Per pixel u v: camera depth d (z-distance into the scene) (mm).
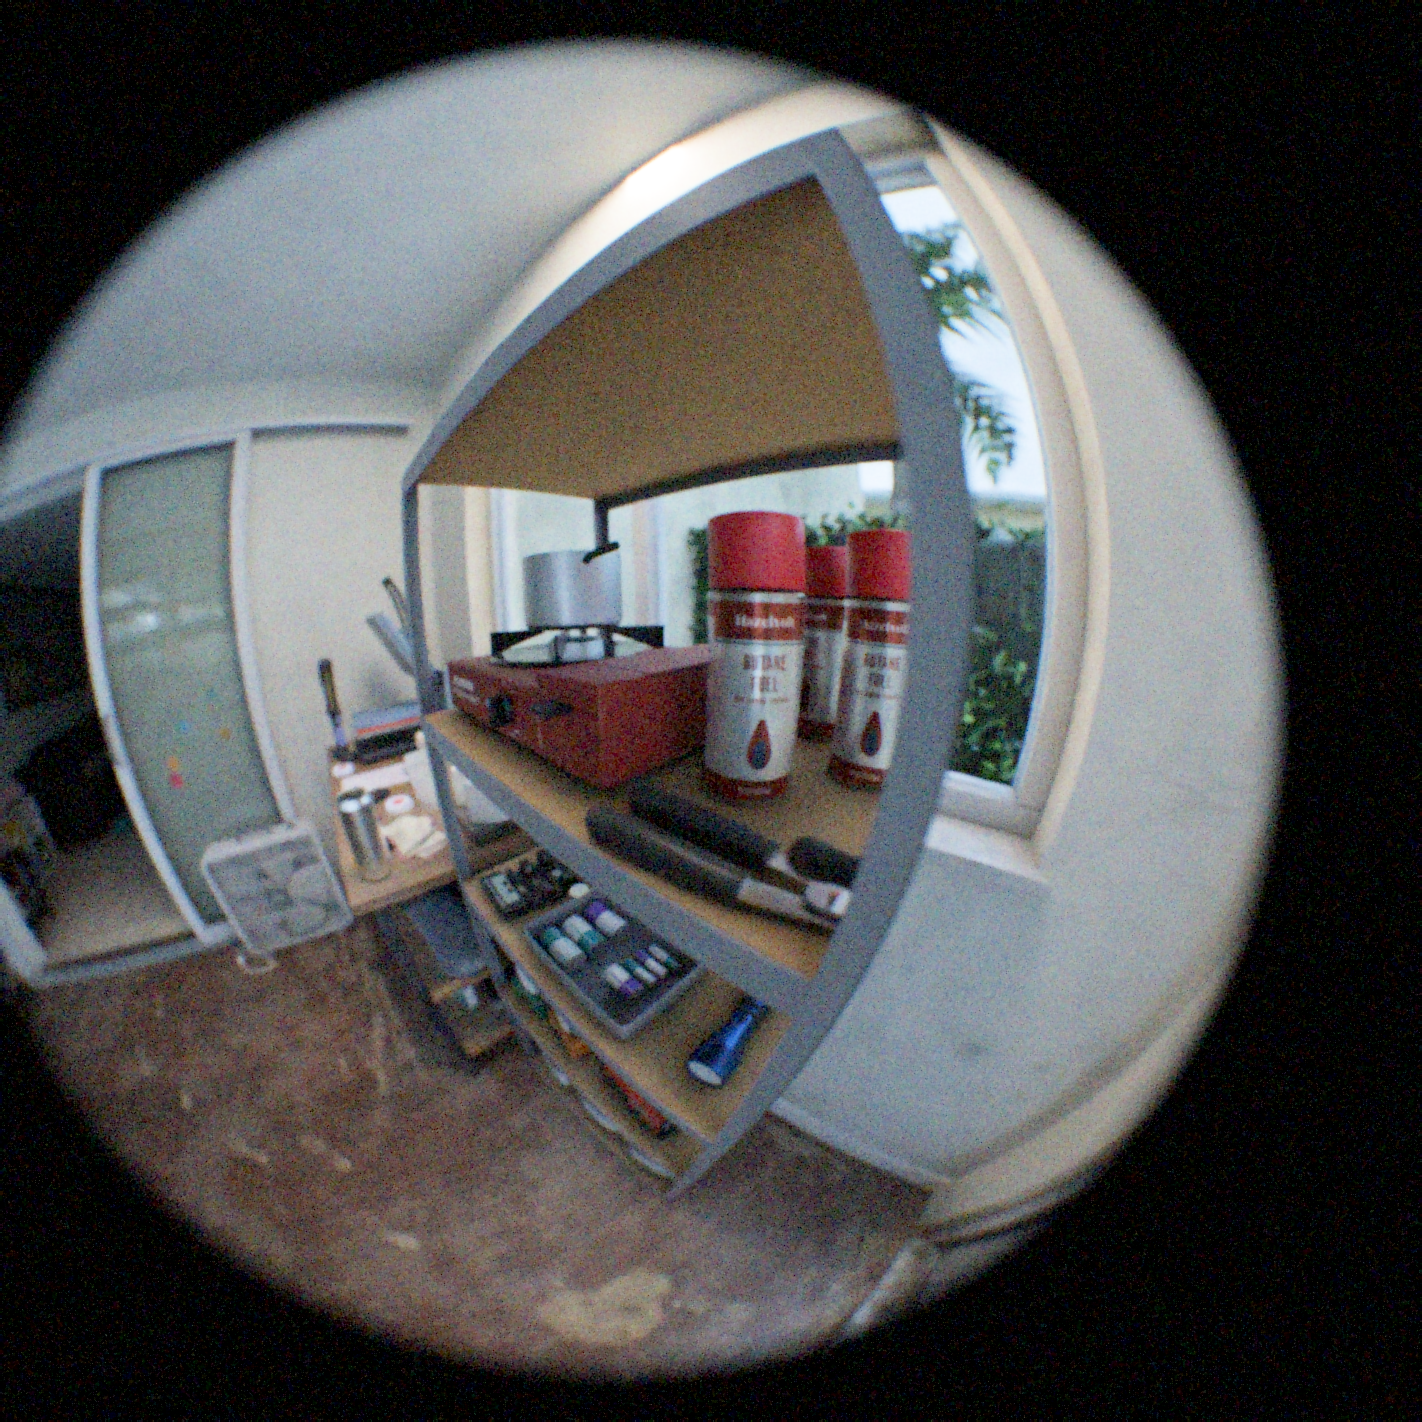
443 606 1493
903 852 89
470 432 308
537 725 327
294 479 1027
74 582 1323
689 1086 266
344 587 1292
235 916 949
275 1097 476
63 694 1266
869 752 251
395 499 1338
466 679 442
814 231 69
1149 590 118
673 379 234
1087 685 213
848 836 209
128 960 588
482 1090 713
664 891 182
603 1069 470
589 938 442
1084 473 163
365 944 1194
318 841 1153
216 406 677
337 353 829
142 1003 472
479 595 1274
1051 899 231
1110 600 160
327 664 1000
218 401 673
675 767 328
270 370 740
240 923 967
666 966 427
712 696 258
